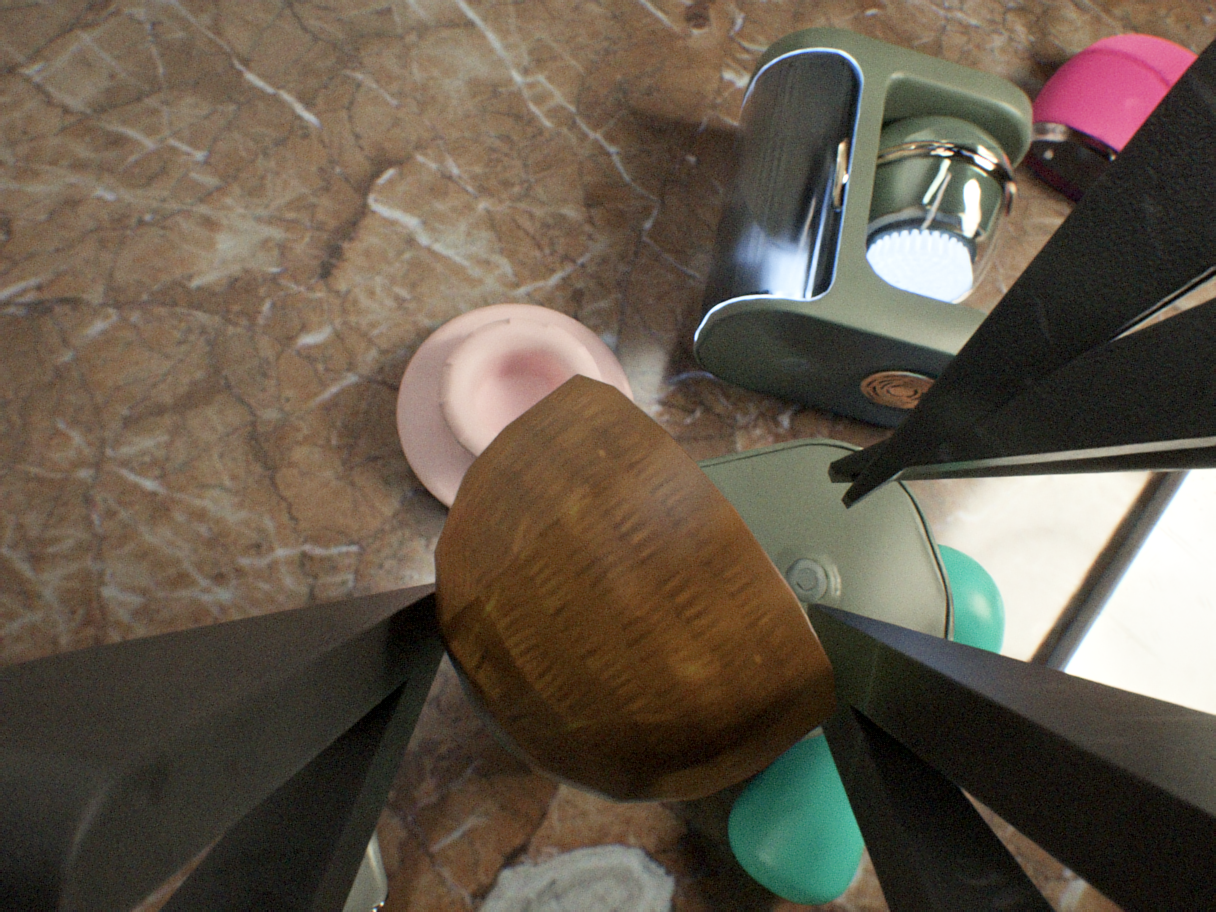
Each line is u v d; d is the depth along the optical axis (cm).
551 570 9.2
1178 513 40.8
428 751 34.3
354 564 35.8
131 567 34.4
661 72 45.1
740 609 9.1
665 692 9.0
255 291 38.4
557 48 44.5
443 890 33.0
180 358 37.0
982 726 7.8
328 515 36.2
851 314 33.7
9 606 33.3
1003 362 9.8
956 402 10.0
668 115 44.5
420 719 34.5
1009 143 39.7
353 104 41.8
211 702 6.3
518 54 44.1
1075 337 9.4
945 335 34.1
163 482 35.5
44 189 38.2
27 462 34.9
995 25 49.7
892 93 38.4
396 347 38.7
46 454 35.1
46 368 36.1
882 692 9.9
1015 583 40.2
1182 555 40.2
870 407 40.0
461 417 34.4
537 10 45.0
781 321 34.3
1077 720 7.2
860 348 35.0
